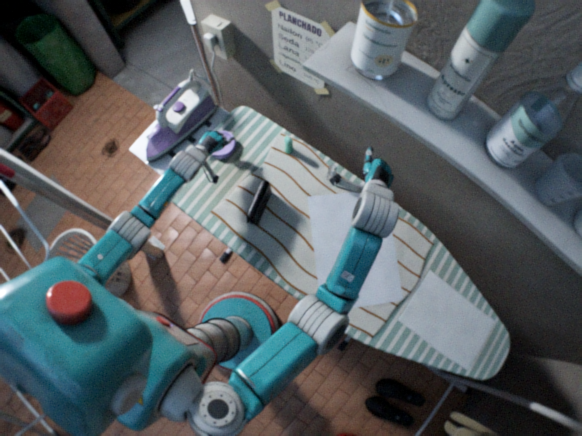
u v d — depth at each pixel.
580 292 0.642
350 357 1.536
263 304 1.521
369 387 1.491
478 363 0.730
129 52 2.094
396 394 1.419
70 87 1.856
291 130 1.043
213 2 0.685
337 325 0.483
